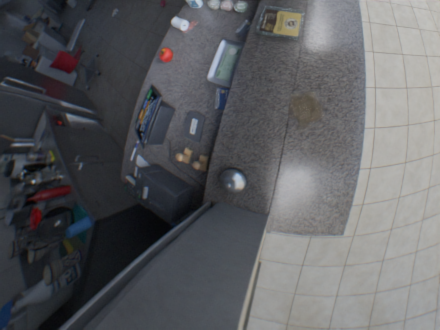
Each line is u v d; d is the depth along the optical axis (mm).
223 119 403
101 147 422
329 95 450
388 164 826
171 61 594
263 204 235
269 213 214
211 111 480
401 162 806
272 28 586
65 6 2427
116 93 1121
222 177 263
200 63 596
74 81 949
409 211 410
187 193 231
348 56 528
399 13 1837
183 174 305
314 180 289
